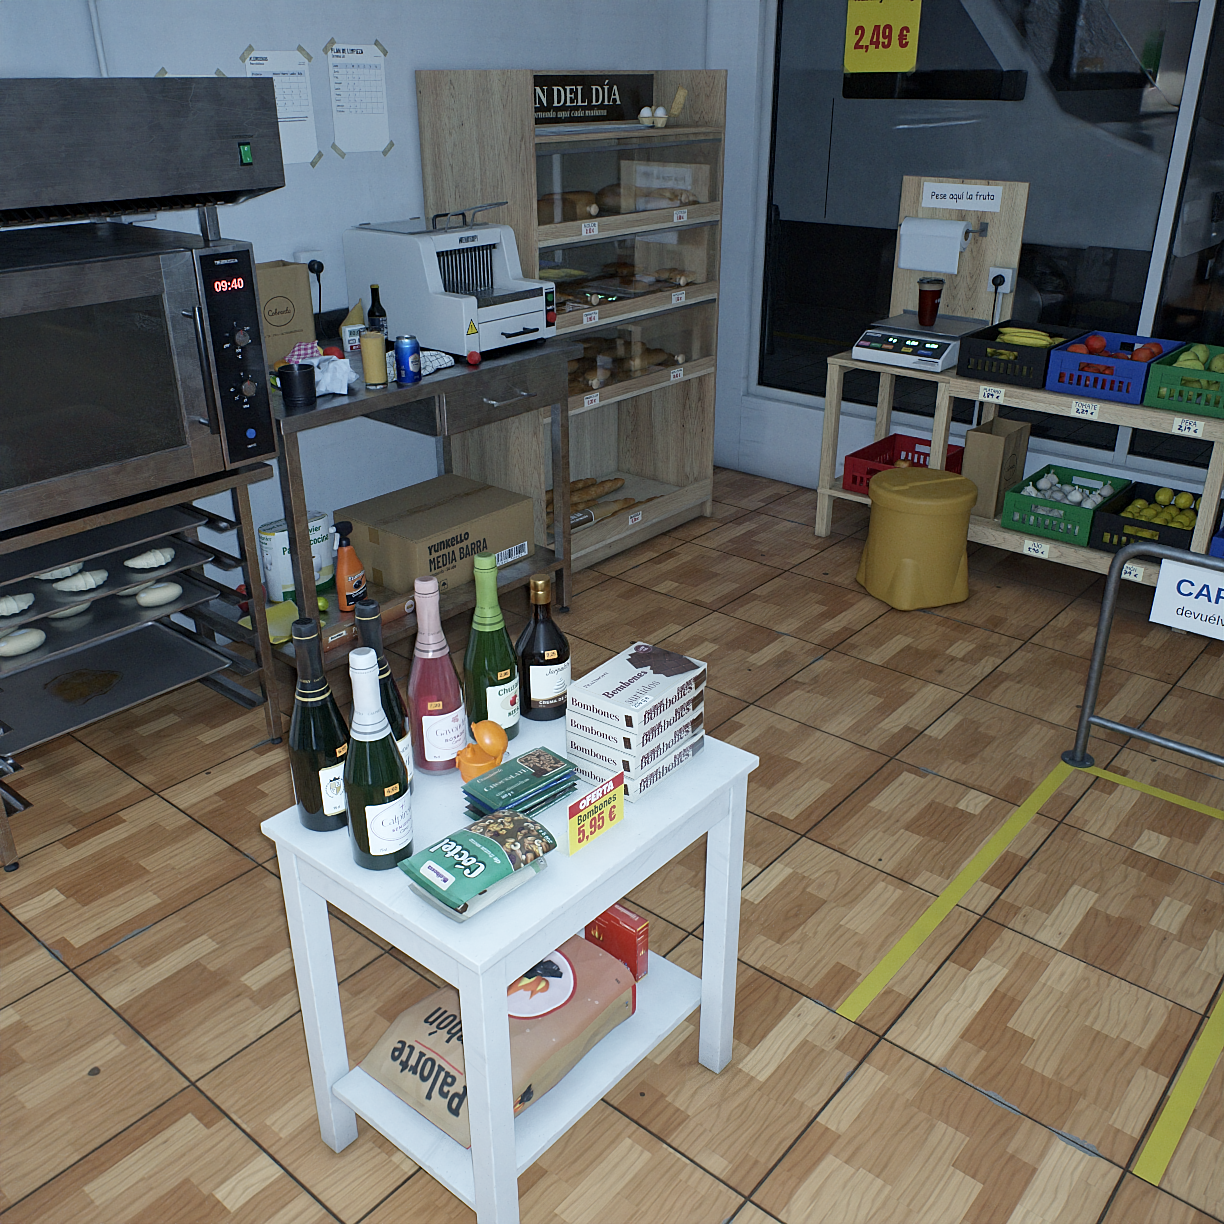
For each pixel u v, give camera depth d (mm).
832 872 2618
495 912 1498
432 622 1702
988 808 2843
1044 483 4096
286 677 3469
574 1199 1860
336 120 3455
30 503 2354
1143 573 3726
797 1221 1823
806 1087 2064
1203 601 2697
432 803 1721
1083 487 4194
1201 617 2712
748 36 4523
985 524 4065
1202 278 6851
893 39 4228
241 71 3187
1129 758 3048
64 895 2552
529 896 1526
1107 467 4171
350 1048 2149
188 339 2521
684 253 4122
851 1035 2175
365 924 1602
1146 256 6409
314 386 2866
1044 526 3951
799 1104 2030
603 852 1612
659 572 4192
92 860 2665
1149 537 3748
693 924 2459
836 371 4224
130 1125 1996
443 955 1489
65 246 2512
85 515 2505
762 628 3767
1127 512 3933
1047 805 2854
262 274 3186
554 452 3651
